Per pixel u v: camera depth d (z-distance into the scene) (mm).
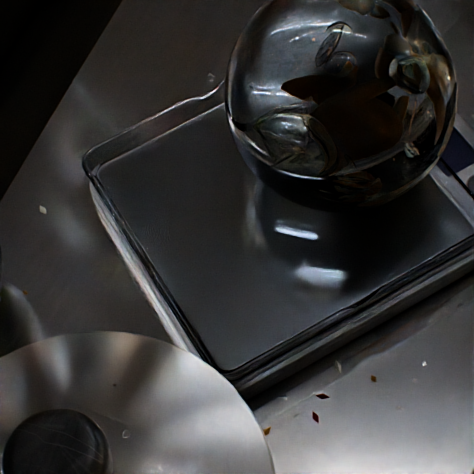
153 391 301
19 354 315
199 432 294
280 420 381
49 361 311
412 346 390
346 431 376
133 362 308
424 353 388
